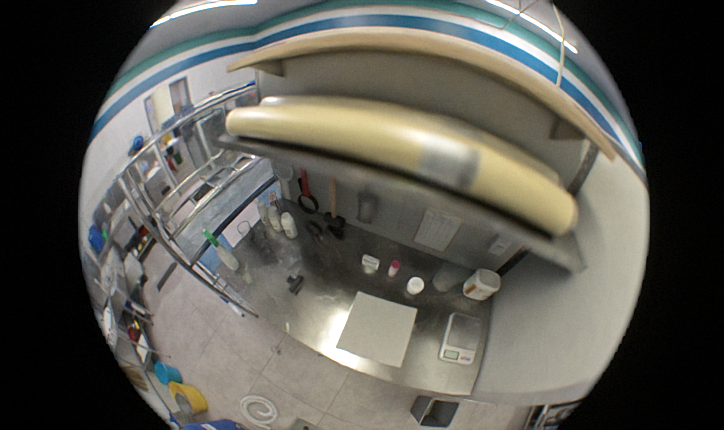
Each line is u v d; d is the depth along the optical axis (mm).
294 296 676
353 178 348
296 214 977
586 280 183
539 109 264
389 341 575
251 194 1002
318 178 822
